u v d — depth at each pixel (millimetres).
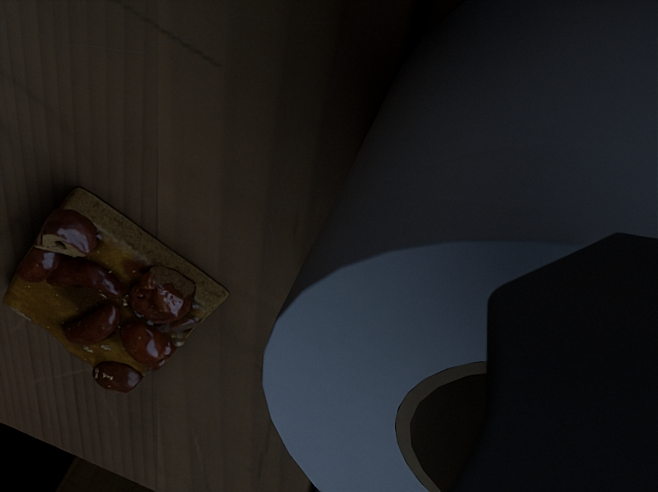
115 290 251
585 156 120
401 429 149
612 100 126
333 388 151
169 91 211
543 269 72
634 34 133
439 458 157
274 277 234
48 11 212
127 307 258
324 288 137
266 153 209
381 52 179
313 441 163
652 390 50
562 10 143
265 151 209
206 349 267
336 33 181
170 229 241
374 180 144
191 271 245
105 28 207
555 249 113
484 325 127
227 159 216
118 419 317
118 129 226
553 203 117
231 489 312
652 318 61
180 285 242
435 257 123
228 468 304
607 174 117
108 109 223
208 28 194
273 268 232
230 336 258
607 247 78
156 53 205
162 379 288
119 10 202
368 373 144
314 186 209
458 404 162
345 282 134
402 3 171
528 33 143
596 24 137
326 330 142
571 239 112
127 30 205
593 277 70
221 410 284
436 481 155
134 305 248
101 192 244
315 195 210
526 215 117
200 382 280
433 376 138
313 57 187
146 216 242
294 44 187
